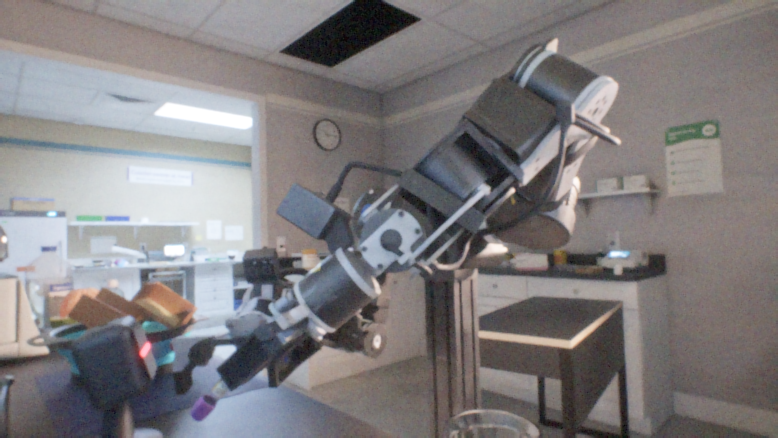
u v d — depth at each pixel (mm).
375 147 4648
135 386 460
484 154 393
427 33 3375
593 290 2552
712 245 2570
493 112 391
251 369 387
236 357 394
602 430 2501
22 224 4638
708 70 2591
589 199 3098
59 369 837
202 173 6562
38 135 5264
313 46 3543
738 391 2476
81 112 5094
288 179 3917
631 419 2485
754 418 2413
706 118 2596
